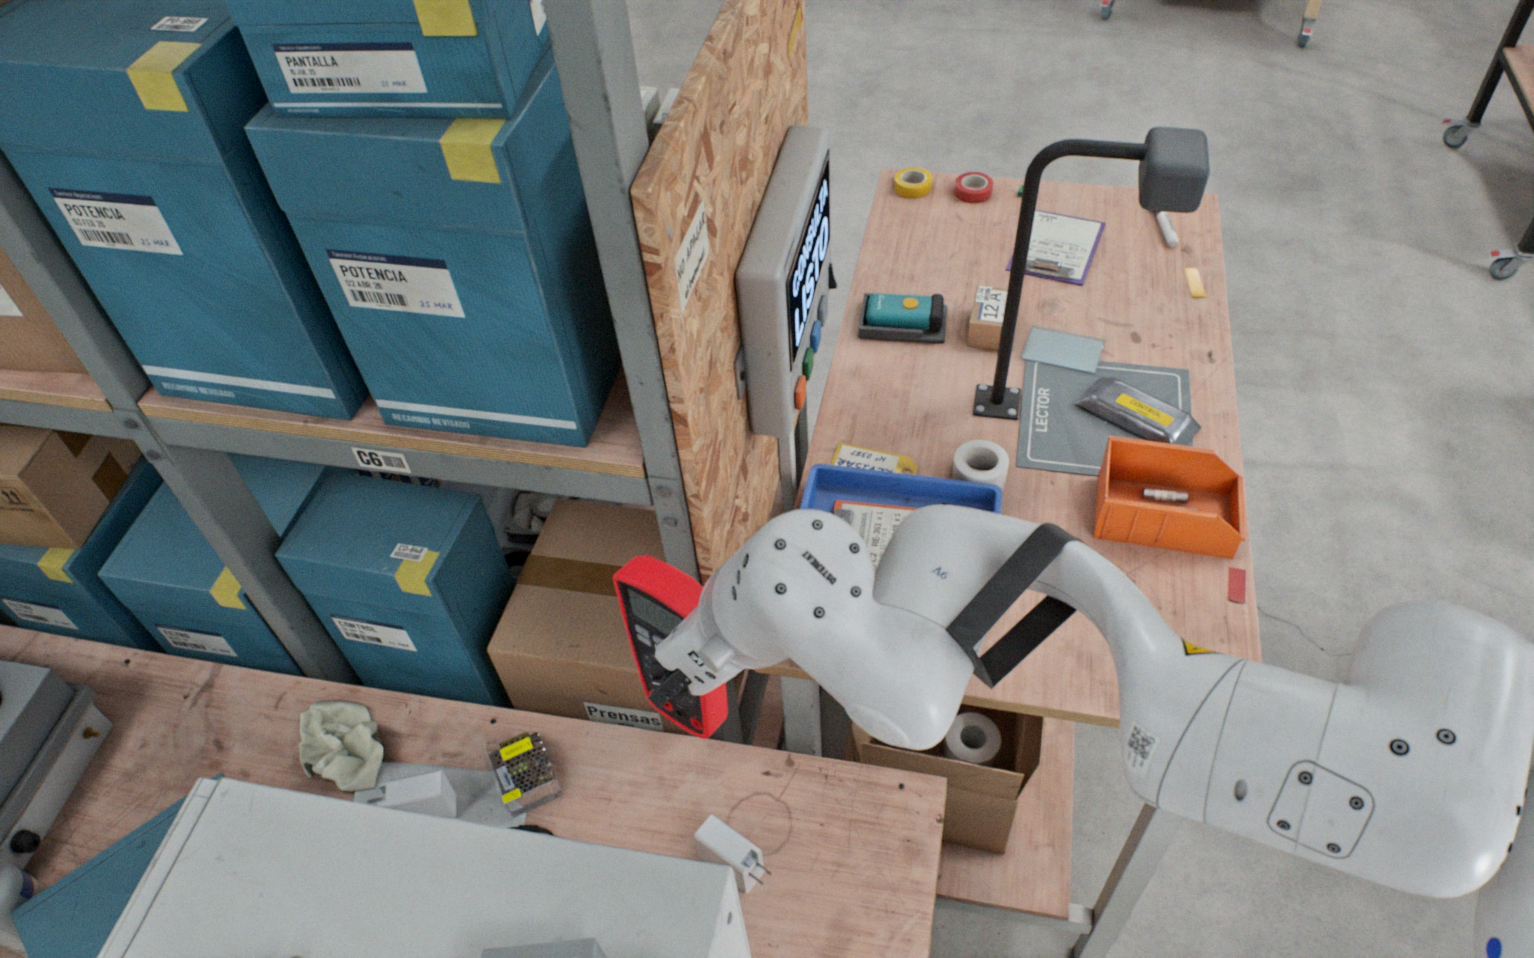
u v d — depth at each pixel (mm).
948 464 1380
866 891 1126
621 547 1354
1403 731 477
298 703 1288
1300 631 2259
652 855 637
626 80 690
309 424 974
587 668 1253
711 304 908
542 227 800
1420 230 3145
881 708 579
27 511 1265
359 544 1214
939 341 1528
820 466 1336
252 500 1187
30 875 1062
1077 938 1865
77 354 956
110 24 766
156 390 1008
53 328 979
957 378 1485
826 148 1119
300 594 1298
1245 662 531
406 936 610
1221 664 525
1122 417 1404
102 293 905
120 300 908
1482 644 499
